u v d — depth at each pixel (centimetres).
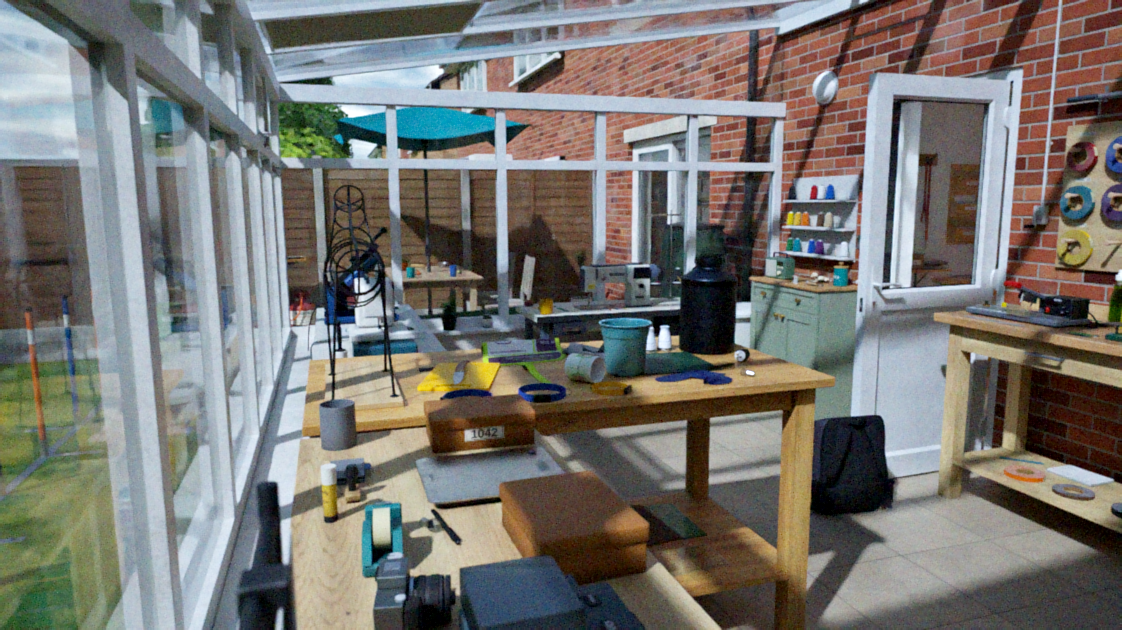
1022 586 274.3
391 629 89.9
